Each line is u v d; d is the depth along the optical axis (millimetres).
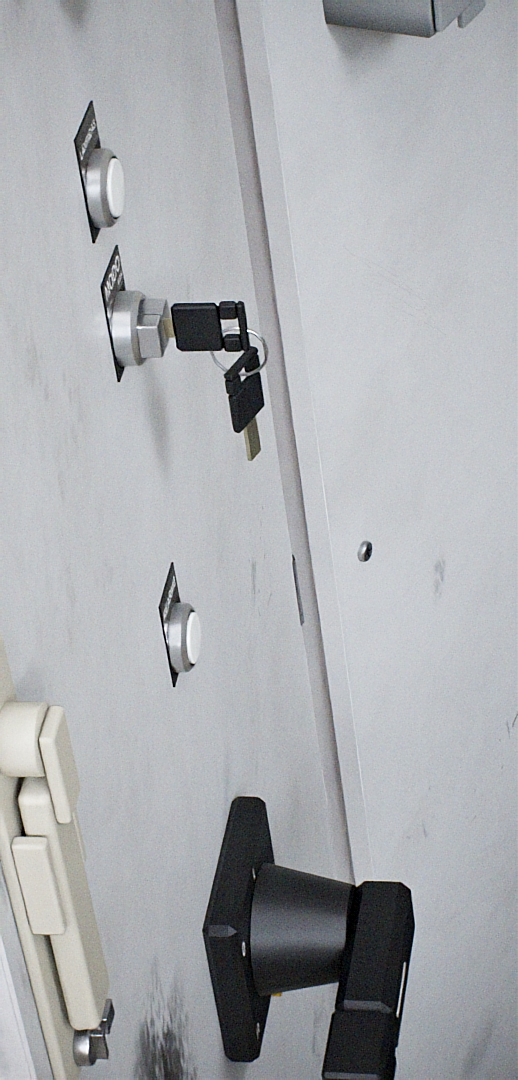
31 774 847
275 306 1327
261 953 1190
